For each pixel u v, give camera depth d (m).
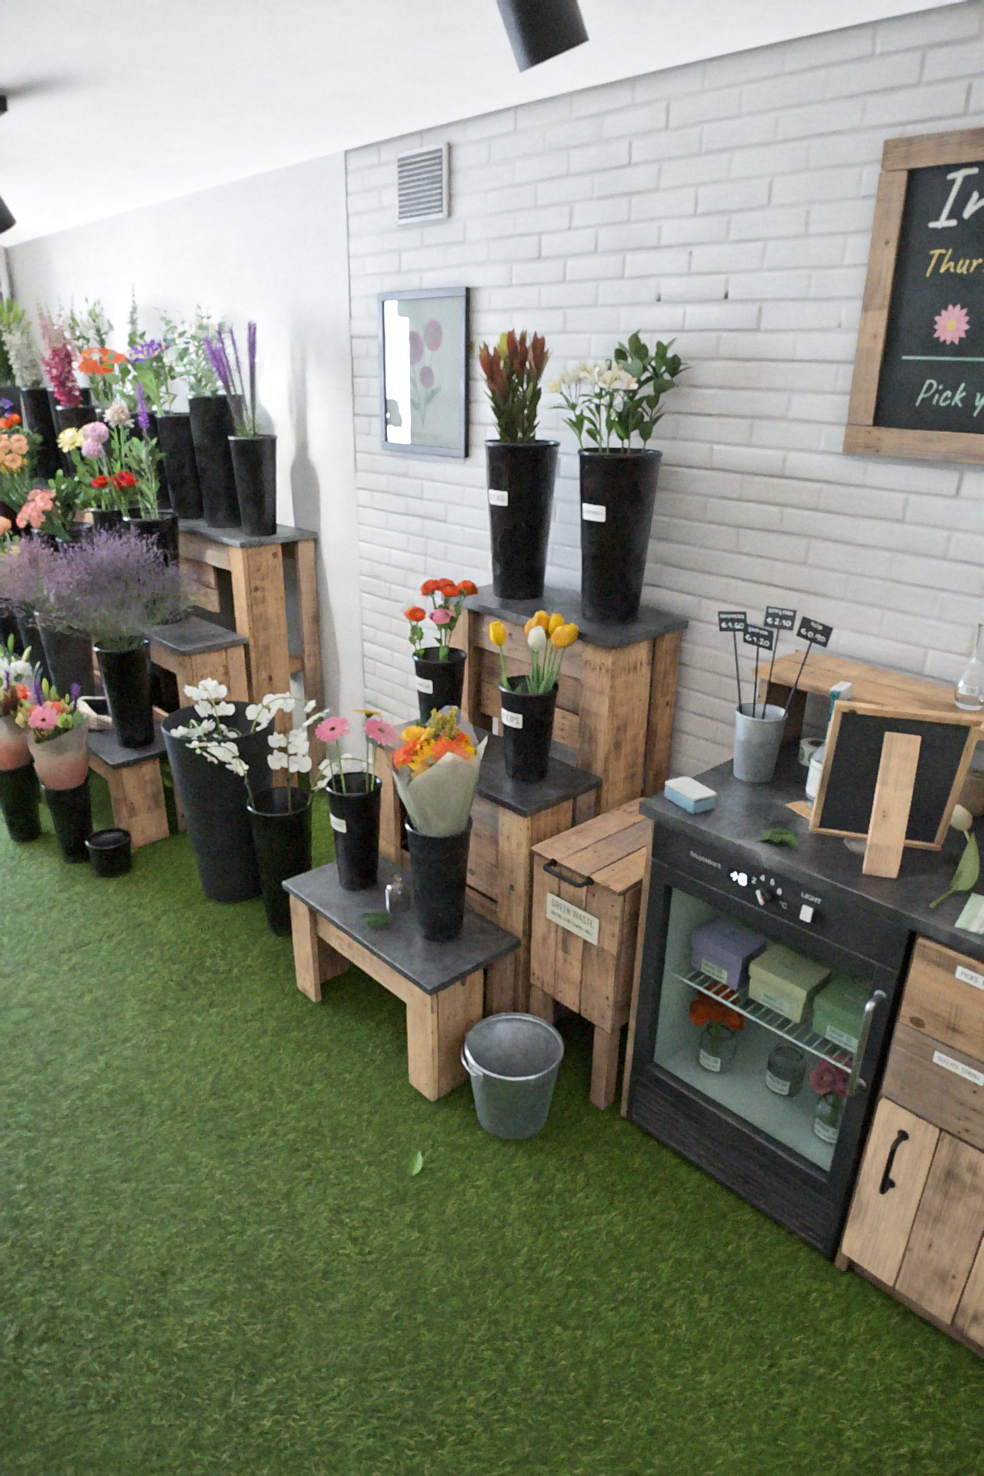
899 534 1.952
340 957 2.719
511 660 2.566
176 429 3.672
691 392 2.232
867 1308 1.760
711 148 2.027
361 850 2.442
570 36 1.099
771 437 2.112
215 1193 2.015
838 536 2.055
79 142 2.782
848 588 2.070
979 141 1.624
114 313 4.405
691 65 2.012
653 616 2.422
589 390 2.457
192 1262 1.853
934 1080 1.554
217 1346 1.678
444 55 1.999
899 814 1.590
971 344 1.739
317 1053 2.427
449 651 2.555
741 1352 1.692
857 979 2.023
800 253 1.948
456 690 2.486
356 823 2.403
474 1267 1.858
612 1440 1.533
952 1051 1.516
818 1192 1.814
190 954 2.842
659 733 2.478
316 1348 1.691
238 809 2.935
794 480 2.100
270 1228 1.934
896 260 1.797
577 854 2.137
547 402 2.574
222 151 2.928
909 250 1.774
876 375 1.876
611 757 2.356
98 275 4.432
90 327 4.051
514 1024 2.264
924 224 1.741
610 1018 2.134
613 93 2.167
